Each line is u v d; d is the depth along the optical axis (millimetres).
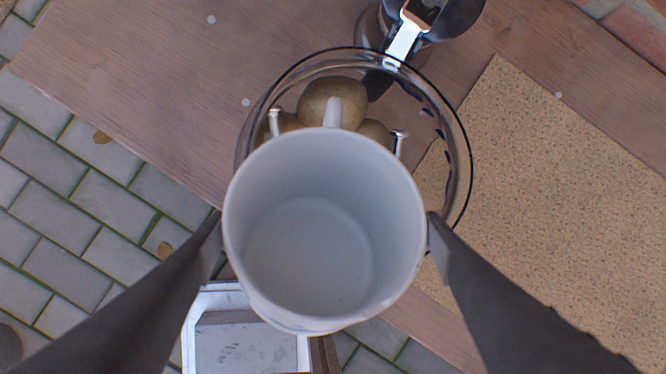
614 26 503
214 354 1028
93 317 90
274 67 478
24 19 1213
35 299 1232
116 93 465
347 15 483
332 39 482
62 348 80
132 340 85
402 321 497
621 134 512
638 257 516
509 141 499
